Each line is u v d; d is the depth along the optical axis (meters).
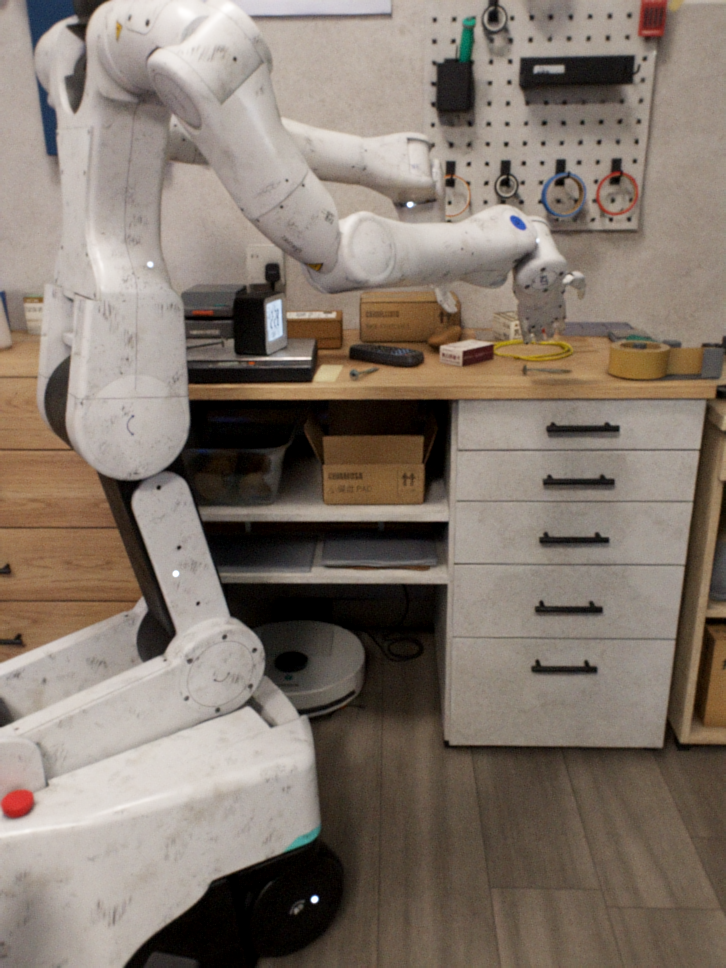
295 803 1.277
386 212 2.016
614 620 1.735
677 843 1.627
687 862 1.584
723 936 1.438
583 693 1.795
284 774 1.258
